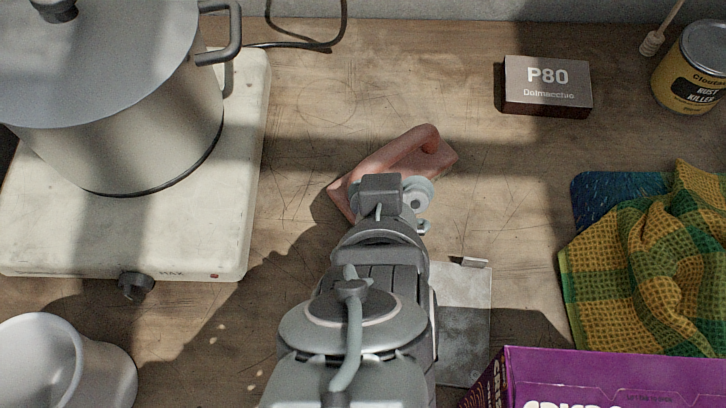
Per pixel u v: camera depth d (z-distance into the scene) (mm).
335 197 564
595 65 678
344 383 198
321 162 621
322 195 602
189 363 524
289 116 649
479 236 579
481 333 523
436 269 551
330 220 589
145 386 516
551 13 702
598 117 644
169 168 510
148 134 457
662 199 564
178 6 451
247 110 578
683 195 548
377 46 694
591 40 696
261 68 606
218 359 526
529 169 614
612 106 651
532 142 630
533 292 552
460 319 529
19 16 437
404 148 533
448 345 518
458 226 585
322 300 255
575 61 648
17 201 533
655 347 505
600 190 599
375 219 388
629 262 528
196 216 524
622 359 316
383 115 648
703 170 612
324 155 625
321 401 198
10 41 426
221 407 507
